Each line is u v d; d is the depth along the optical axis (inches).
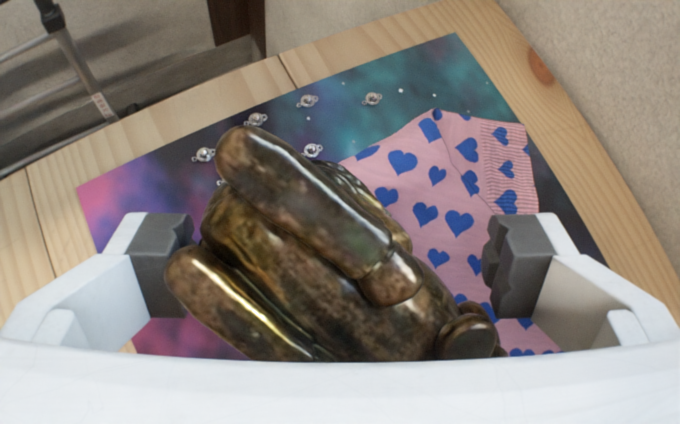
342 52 12.12
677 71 9.06
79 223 9.90
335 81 11.71
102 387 2.00
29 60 32.04
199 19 39.47
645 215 11.92
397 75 11.99
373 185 10.25
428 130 10.41
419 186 10.33
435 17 12.92
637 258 11.18
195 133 10.85
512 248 3.51
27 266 9.42
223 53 45.51
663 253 11.33
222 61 46.61
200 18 39.42
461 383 2.09
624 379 2.01
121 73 40.12
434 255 10.43
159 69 42.56
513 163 11.43
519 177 11.32
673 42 8.80
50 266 9.51
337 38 12.26
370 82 11.82
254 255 3.43
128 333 3.58
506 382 2.07
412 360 3.71
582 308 3.24
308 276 3.48
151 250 3.47
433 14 12.95
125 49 37.69
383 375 2.16
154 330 9.32
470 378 2.12
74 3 30.06
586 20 10.95
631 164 11.72
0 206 9.76
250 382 2.10
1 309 9.01
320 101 11.48
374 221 3.27
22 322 2.69
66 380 2.00
